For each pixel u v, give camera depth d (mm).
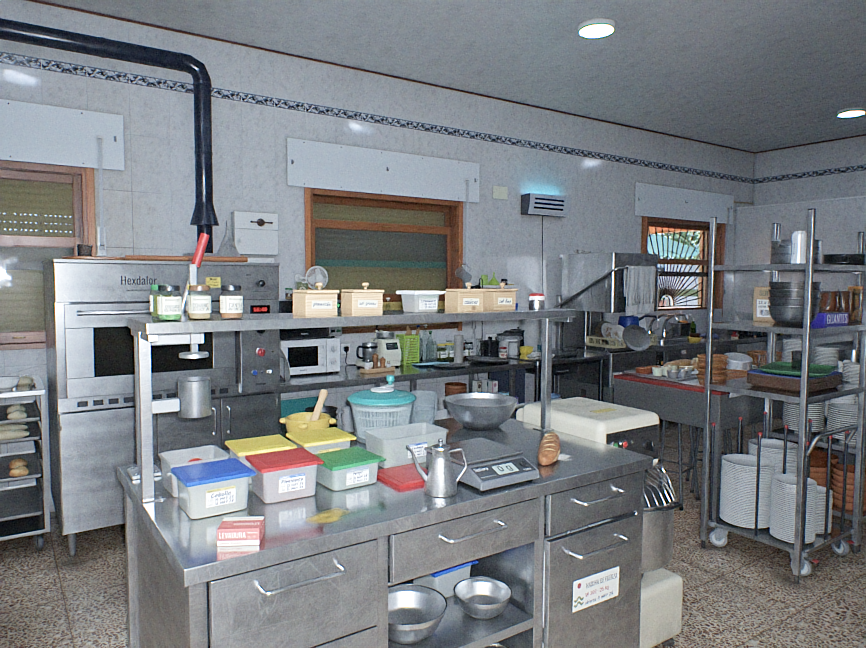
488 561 2185
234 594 1420
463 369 5031
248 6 4019
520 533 1900
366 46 4702
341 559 1566
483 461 1939
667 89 5726
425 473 1832
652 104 6217
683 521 4025
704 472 3599
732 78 5406
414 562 1689
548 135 6408
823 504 3432
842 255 3636
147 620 1904
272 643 1477
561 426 2664
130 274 3482
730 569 3360
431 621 1790
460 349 5307
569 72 5269
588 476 2047
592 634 2108
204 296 1933
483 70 5229
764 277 8060
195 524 1599
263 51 4749
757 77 5376
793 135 7514
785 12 4071
